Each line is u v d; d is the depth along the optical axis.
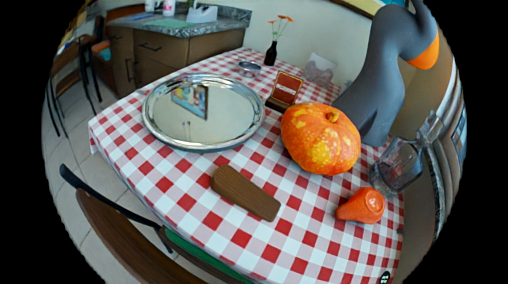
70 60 0.653
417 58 0.278
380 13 0.295
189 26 0.542
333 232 0.243
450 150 0.248
